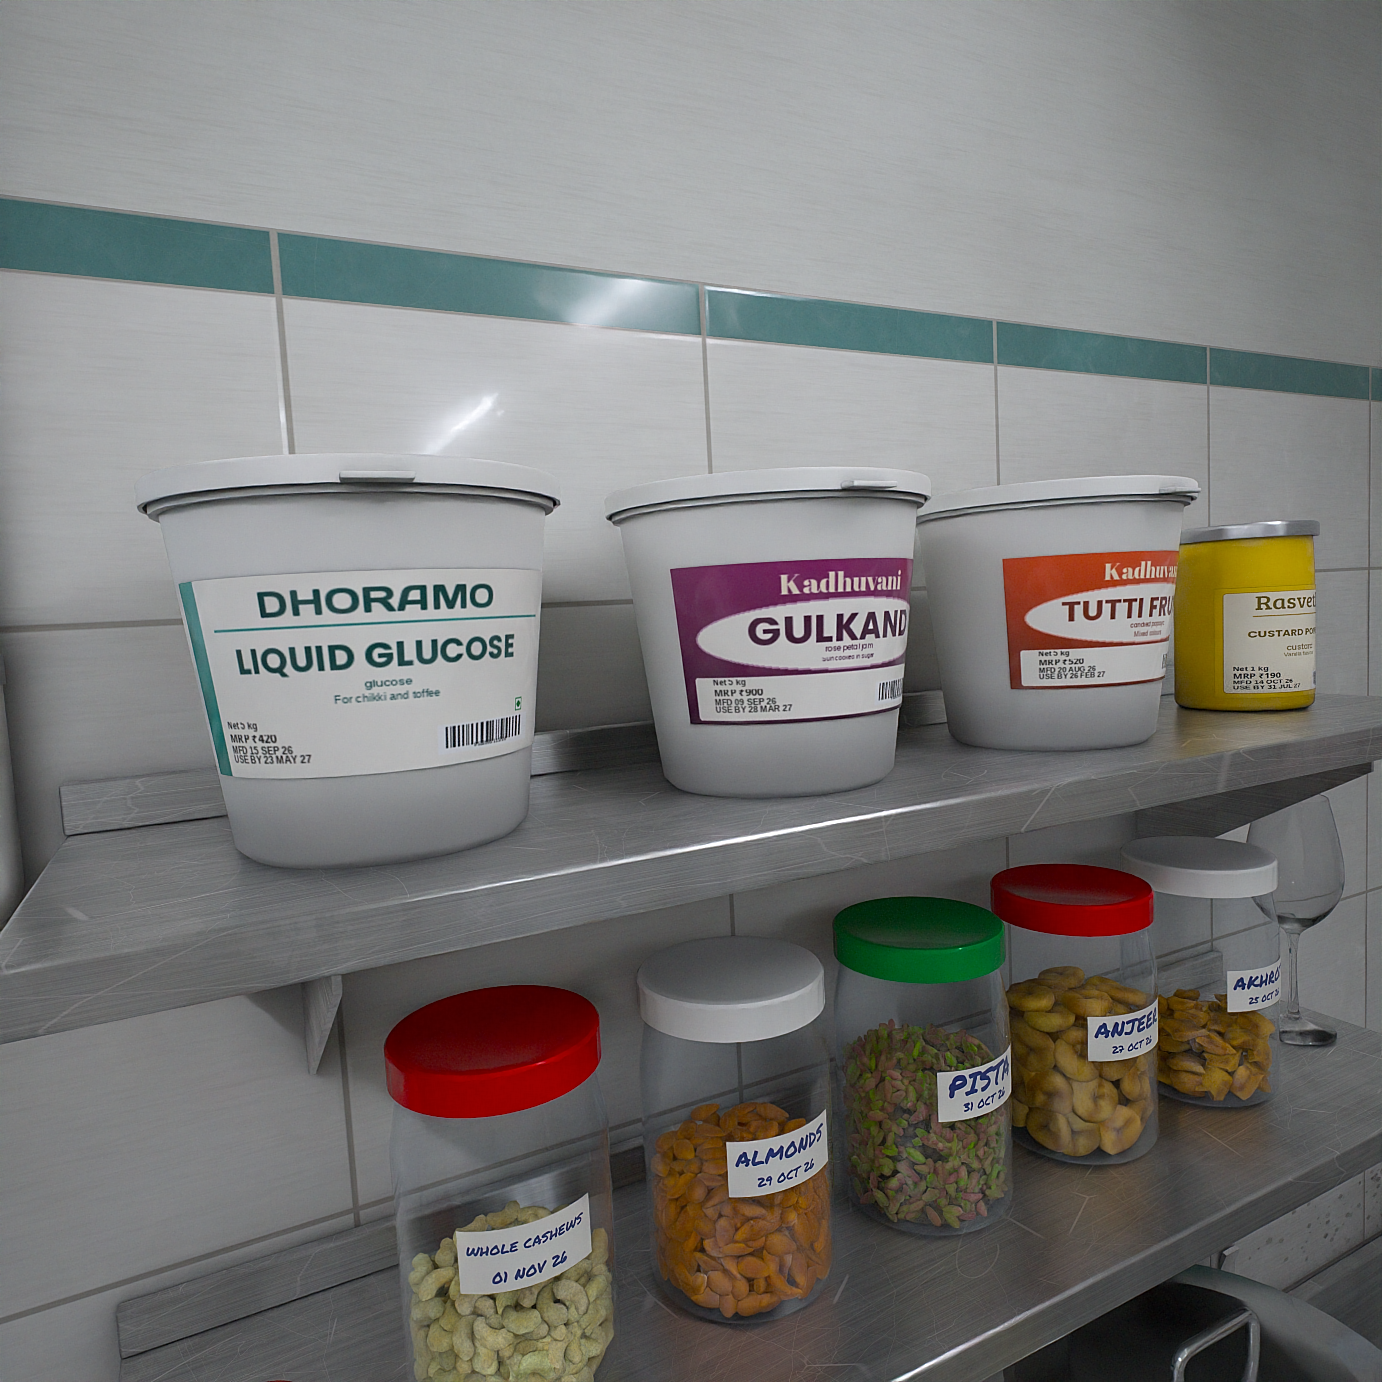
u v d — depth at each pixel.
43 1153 0.558
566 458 0.683
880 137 0.793
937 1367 0.539
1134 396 0.948
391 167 0.619
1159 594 0.650
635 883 0.438
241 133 0.579
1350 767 0.790
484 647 0.448
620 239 0.693
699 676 0.545
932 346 0.829
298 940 0.372
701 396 0.729
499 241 0.653
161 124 0.559
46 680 0.547
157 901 0.401
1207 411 1.000
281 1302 0.610
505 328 0.658
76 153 0.541
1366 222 1.112
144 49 0.554
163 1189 0.588
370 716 0.422
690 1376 0.537
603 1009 0.718
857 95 0.780
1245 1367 0.728
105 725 0.562
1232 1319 0.728
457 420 0.646
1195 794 0.617
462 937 0.402
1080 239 0.904
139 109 0.554
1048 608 0.640
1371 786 1.177
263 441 0.593
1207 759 0.621
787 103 0.751
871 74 0.786
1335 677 1.130
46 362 0.540
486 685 0.452
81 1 0.539
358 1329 0.586
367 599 0.413
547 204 0.667
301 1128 0.623
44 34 0.532
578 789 0.612
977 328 0.851
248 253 0.584
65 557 0.549
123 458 0.559
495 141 0.648
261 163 0.584
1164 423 0.970
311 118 0.596
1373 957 1.198
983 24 0.837
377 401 0.622
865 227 0.791
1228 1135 0.745
